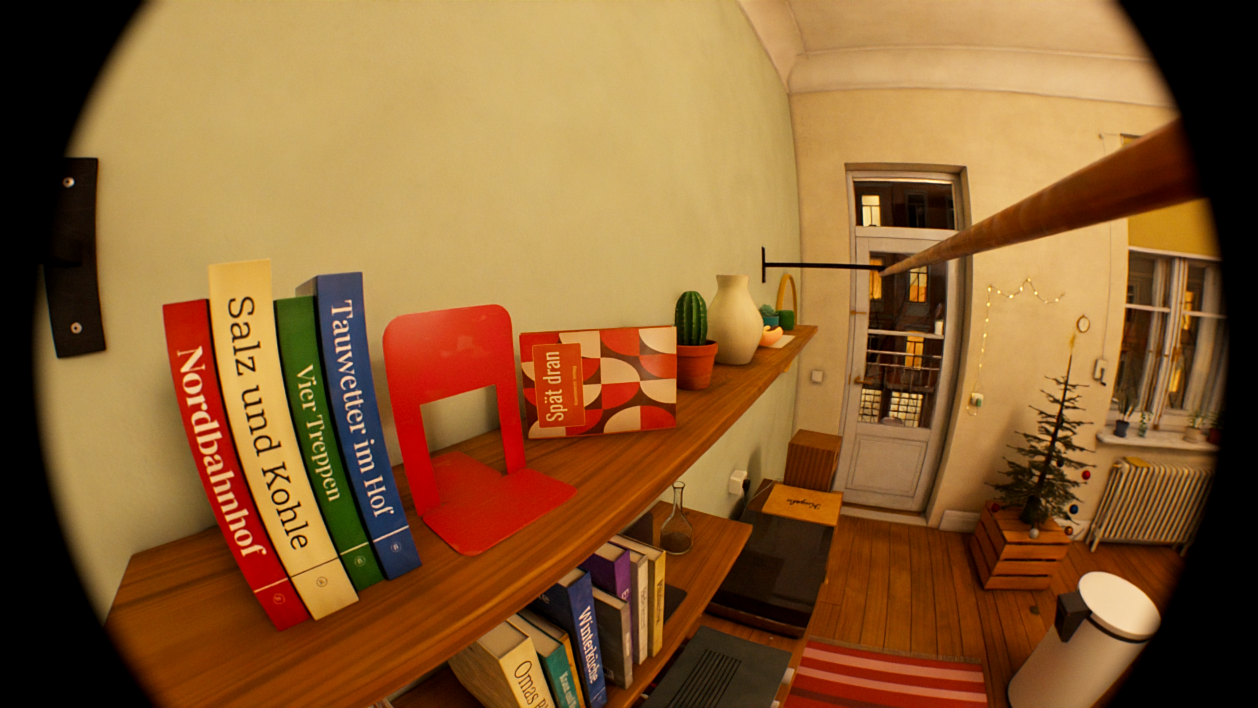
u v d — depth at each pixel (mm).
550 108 487
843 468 2587
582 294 593
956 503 1906
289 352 141
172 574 107
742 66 1273
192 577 114
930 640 1137
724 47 1094
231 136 167
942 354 2066
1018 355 1583
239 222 194
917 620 1297
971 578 1419
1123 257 985
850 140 2026
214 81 137
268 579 115
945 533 1909
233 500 107
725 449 1268
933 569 1623
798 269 2333
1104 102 825
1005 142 1379
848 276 2234
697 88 904
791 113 2209
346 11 213
